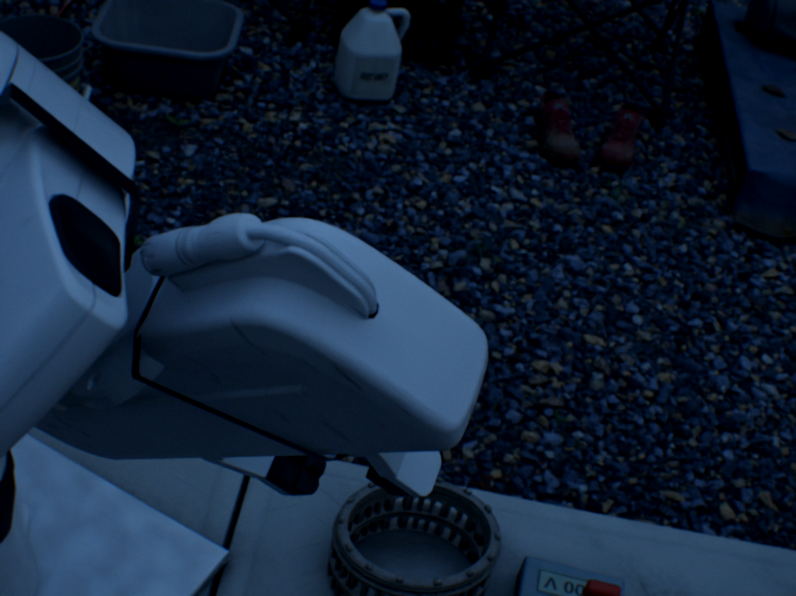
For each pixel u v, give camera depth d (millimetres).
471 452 2198
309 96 3093
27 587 912
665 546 1097
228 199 2692
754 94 3224
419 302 329
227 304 317
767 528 2179
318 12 3465
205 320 322
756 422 2392
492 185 2916
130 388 357
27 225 292
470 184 2889
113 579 953
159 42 3136
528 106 3241
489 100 3233
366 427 343
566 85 3373
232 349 326
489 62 3275
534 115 3209
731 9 3662
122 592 944
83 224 304
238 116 2955
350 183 2817
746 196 2941
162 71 2906
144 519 1006
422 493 408
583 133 3185
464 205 2816
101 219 313
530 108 3237
